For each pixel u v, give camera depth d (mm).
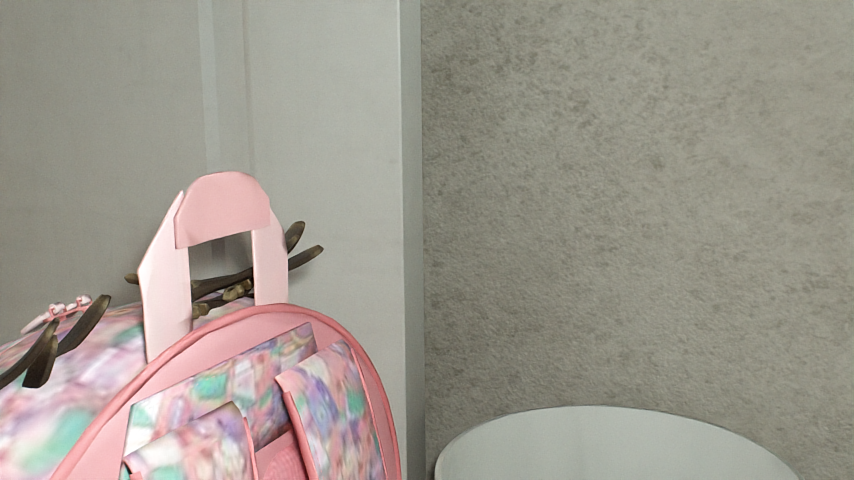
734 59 607
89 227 694
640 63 633
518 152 683
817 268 608
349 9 566
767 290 624
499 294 710
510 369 717
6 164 720
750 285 628
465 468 599
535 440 646
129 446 297
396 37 556
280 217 616
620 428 649
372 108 571
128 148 664
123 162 669
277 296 381
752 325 632
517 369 715
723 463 603
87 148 681
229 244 651
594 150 658
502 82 678
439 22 691
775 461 560
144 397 306
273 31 592
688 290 647
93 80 667
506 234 698
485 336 721
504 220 697
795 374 626
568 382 698
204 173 639
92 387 300
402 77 562
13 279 740
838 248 600
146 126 653
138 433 300
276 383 378
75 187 693
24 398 295
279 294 383
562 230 679
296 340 392
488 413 733
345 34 570
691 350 654
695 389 657
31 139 704
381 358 601
